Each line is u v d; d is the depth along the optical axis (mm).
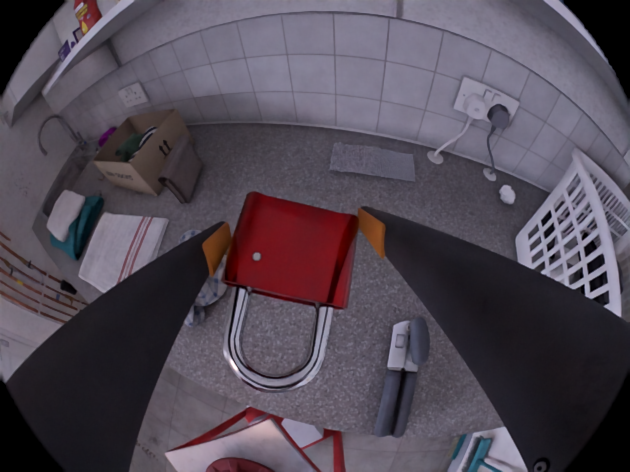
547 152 336
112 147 489
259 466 302
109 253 426
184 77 451
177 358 327
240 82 462
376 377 303
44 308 661
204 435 477
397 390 266
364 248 398
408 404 251
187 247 65
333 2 258
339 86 430
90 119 606
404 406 251
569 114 212
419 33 267
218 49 375
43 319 619
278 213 86
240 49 375
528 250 317
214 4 266
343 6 263
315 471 307
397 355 298
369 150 489
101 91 465
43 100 392
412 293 357
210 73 440
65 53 153
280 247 81
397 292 360
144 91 489
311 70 407
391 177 463
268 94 487
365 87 416
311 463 331
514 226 392
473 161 478
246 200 90
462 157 485
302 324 349
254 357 329
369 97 436
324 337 81
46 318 651
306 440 678
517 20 134
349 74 397
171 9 256
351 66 378
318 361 78
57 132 621
